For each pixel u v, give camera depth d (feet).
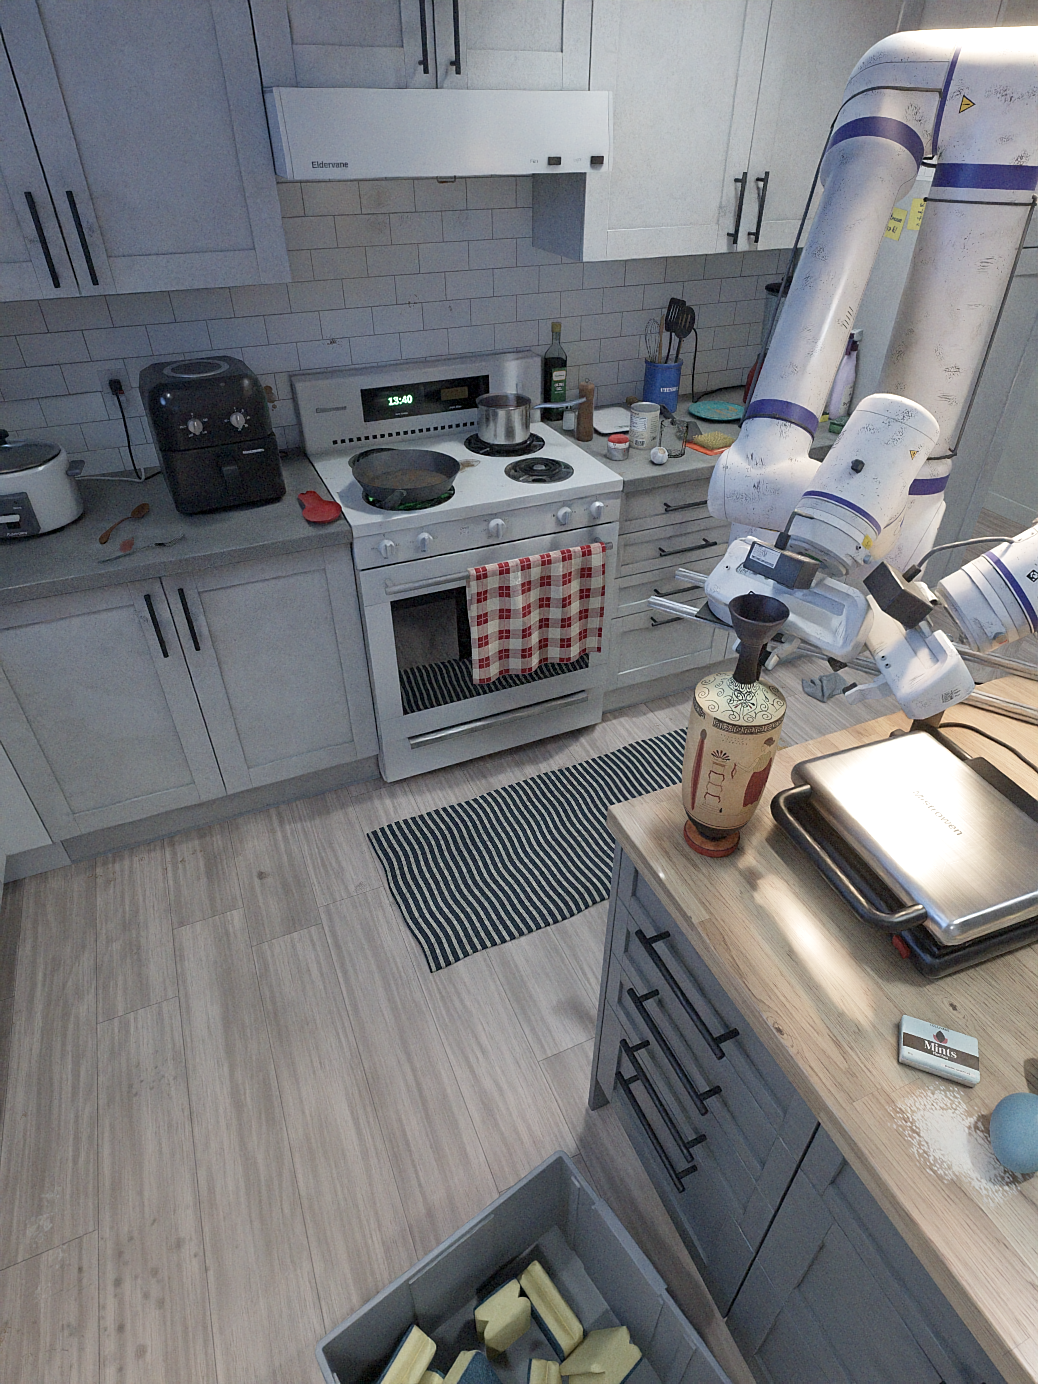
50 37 4.777
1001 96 3.211
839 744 4.122
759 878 3.401
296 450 7.645
